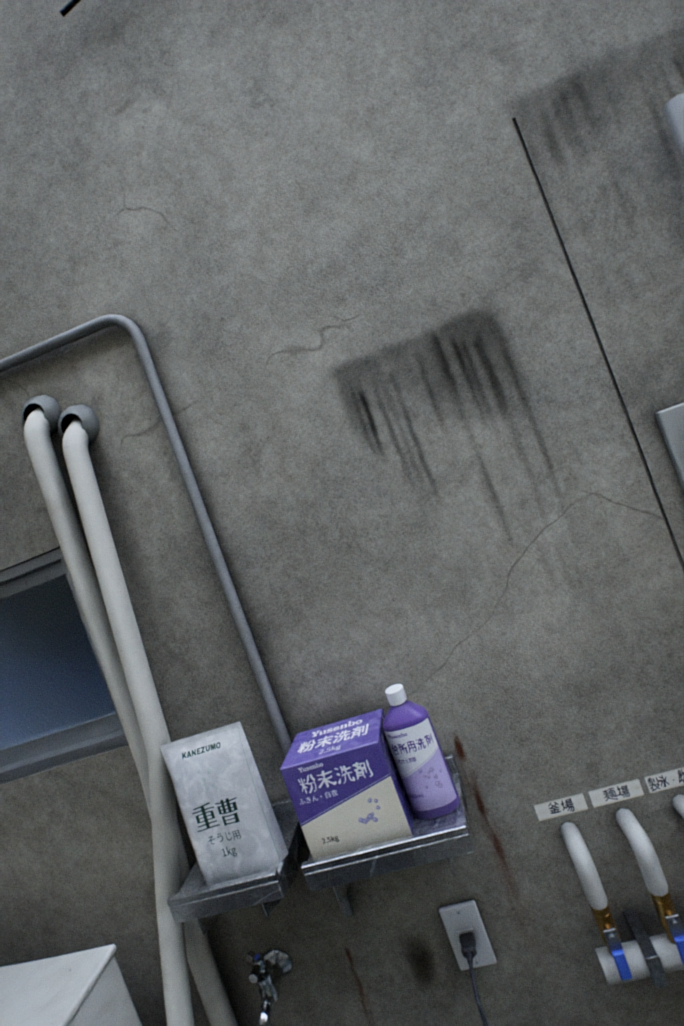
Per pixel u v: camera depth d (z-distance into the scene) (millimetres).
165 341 880
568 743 807
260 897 728
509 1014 842
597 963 816
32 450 868
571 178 766
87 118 883
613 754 797
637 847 736
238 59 837
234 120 843
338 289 829
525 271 783
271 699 855
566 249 772
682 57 734
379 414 829
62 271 904
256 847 751
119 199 881
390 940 868
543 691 809
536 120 770
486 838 834
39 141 899
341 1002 887
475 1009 850
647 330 760
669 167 744
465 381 805
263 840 754
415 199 803
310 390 844
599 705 796
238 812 754
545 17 760
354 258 823
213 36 841
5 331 927
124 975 953
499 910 836
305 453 851
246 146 842
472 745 830
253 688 885
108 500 911
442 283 803
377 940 872
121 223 882
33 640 1013
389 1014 875
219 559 857
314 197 828
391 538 835
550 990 829
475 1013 851
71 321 906
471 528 814
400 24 794
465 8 778
